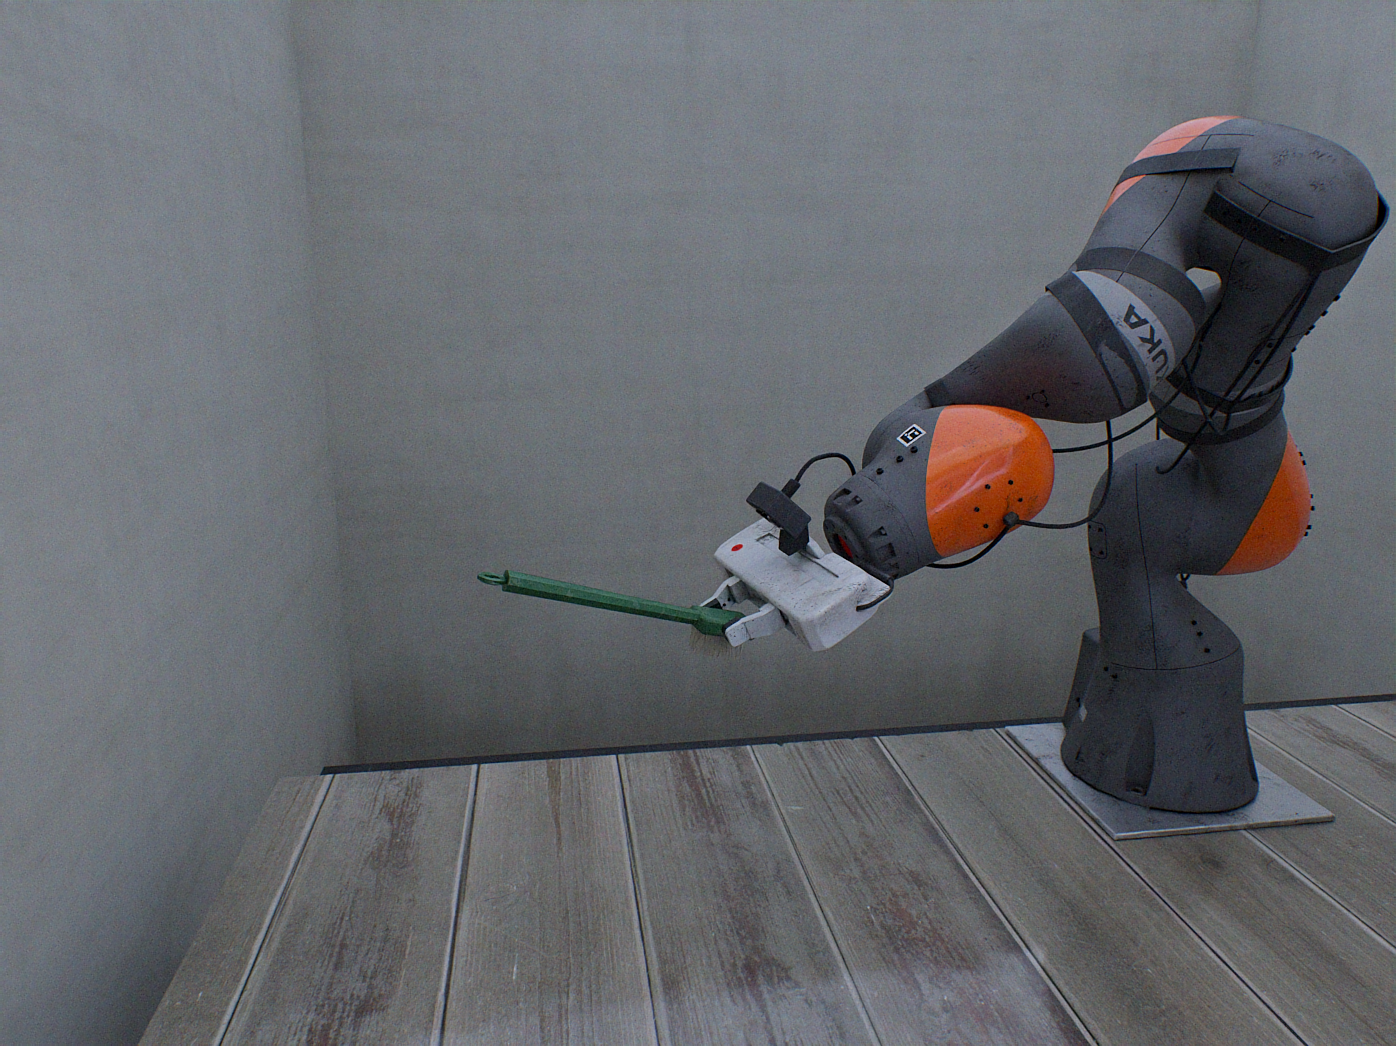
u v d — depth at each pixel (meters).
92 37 1.153
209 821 1.450
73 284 1.077
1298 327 0.957
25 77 0.989
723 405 2.638
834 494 0.897
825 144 2.525
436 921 1.024
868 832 1.189
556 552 2.650
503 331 2.491
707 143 2.472
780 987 0.930
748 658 2.825
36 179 1.003
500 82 2.354
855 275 2.619
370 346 2.442
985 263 2.676
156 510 1.292
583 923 1.021
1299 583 2.586
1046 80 2.589
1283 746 1.410
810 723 2.911
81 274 1.098
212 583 1.509
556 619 2.694
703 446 2.654
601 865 1.121
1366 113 2.326
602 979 0.940
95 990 1.060
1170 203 0.931
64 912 0.998
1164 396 1.088
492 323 2.481
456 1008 0.903
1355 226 0.870
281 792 1.277
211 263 1.570
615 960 0.966
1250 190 0.891
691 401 2.620
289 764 1.934
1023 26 2.545
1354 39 2.350
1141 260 0.891
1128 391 0.893
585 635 2.720
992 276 2.688
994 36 2.538
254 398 1.790
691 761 1.362
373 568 2.572
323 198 2.344
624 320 2.538
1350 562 2.423
